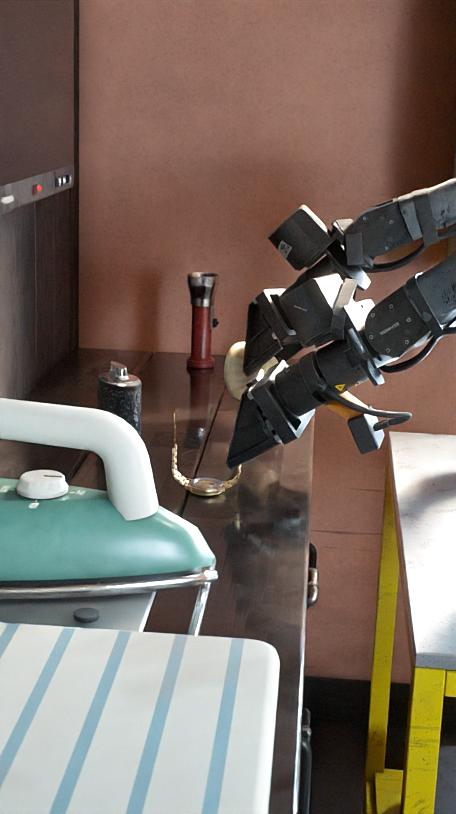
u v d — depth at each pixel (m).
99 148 2.154
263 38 2.084
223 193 2.157
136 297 2.218
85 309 2.231
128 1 2.087
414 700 1.129
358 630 2.350
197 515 1.358
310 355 1.348
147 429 1.686
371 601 2.333
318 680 2.371
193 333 2.050
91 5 2.093
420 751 1.141
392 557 1.852
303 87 2.099
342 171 2.130
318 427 2.253
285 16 2.072
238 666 0.752
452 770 1.776
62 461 1.532
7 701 0.700
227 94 2.113
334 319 1.307
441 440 1.793
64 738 0.664
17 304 1.778
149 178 2.161
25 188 1.423
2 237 1.671
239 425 1.394
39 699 0.704
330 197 2.143
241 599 1.141
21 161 1.396
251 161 2.138
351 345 1.327
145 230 2.185
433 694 1.125
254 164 2.139
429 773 1.146
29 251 1.834
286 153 2.130
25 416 0.853
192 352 2.060
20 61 1.368
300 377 1.346
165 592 1.151
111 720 0.684
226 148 2.136
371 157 2.120
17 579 0.850
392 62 2.077
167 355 2.146
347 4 2.059
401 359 2.207
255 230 2.169
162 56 2.105
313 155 2.127
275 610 1.120
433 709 1.129
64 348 2.125
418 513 1.480
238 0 2.072
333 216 2.151
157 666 0.748
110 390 1.595
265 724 0.688
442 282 1.243
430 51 2.067
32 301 1.871
